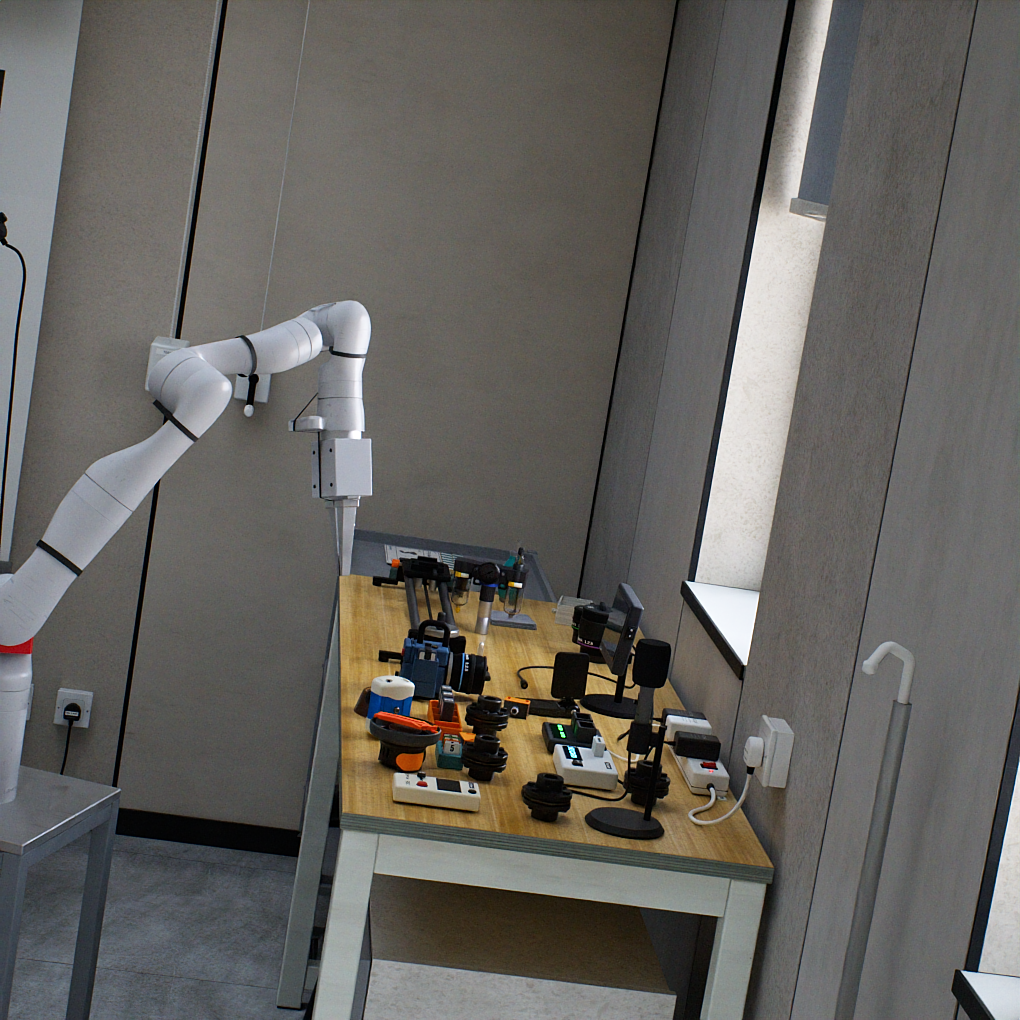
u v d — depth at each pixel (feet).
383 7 18.141
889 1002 8.838
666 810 11.390
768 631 11.850
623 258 18.621
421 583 15.019
